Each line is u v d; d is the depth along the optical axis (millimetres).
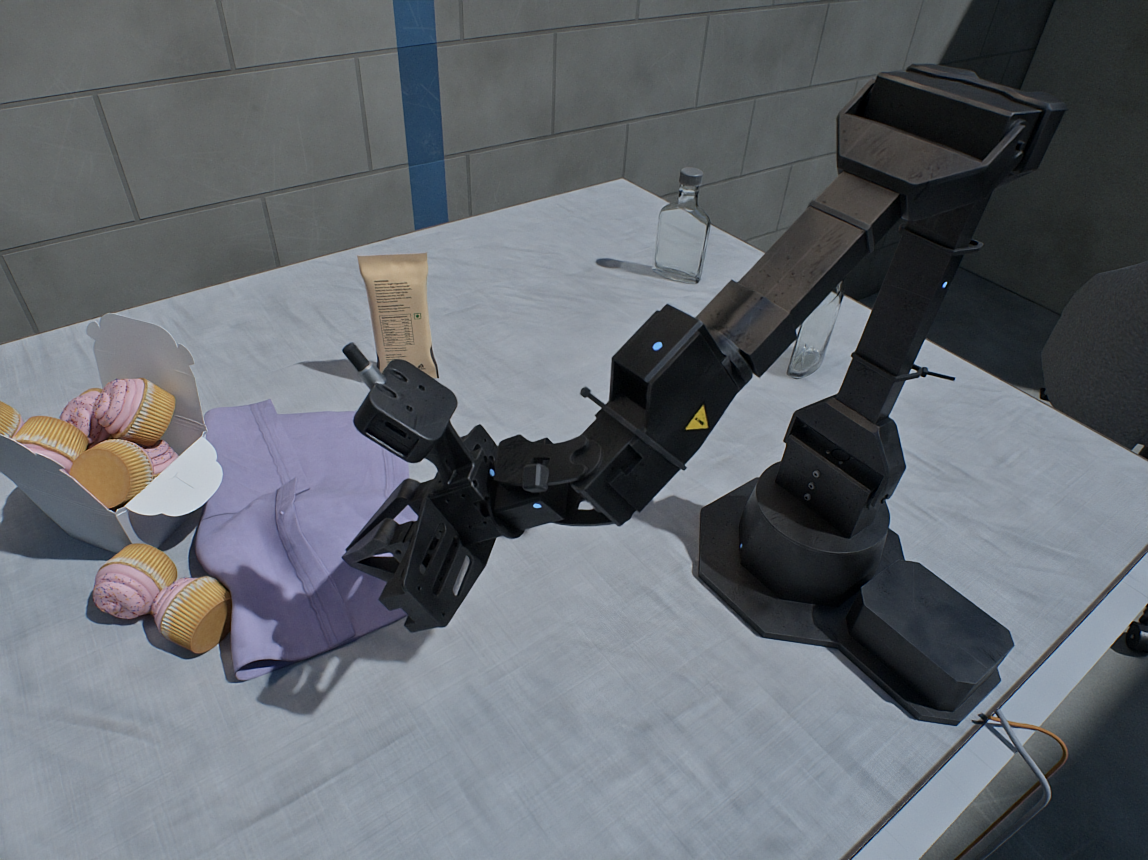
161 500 648
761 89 1769
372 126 1282
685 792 552
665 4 1480
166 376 695
